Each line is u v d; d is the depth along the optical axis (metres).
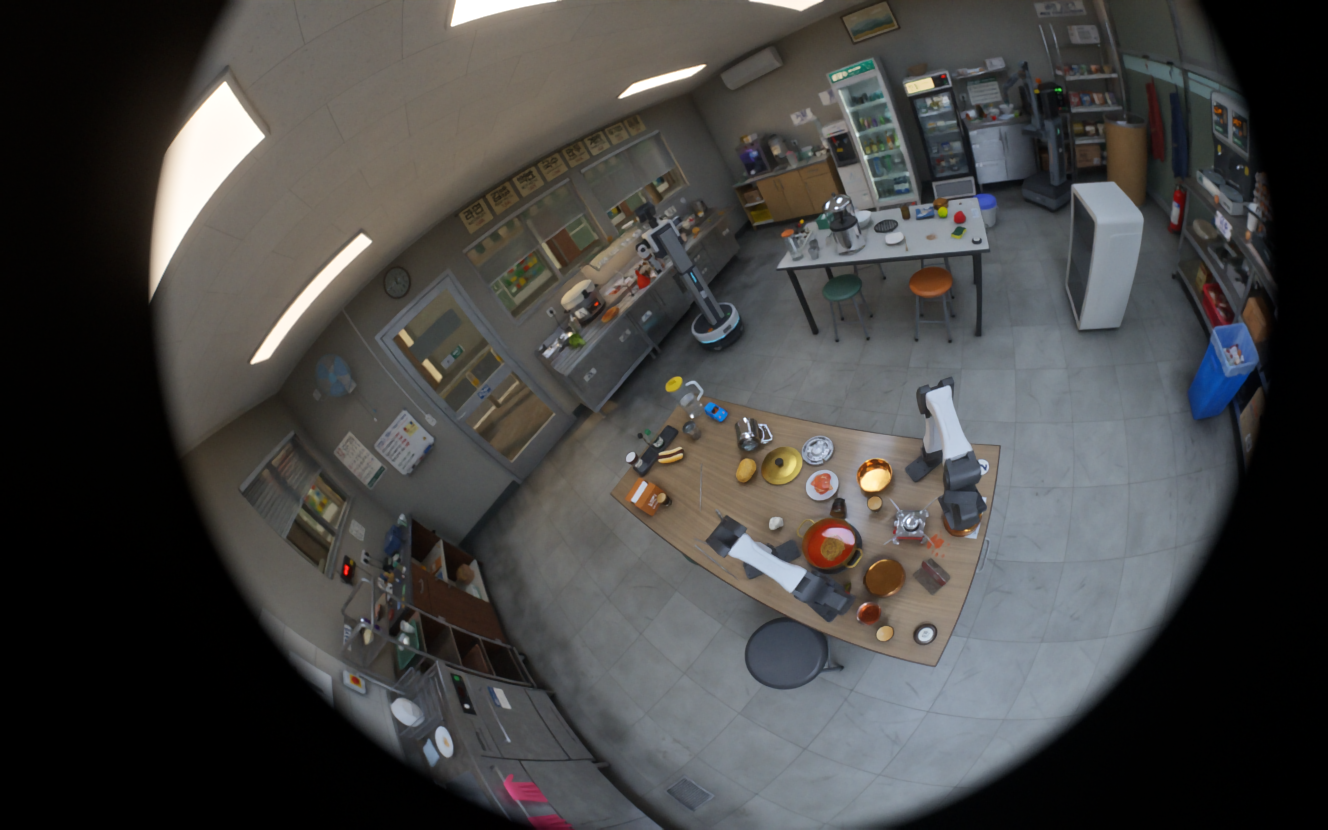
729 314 3.292
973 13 2.019
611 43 1.585
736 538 0.643
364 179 0.863
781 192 4.835
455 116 1.156
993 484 0.625
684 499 1.200
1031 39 1.719
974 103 2.752
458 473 2.348
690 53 2.731
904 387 1.878
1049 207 2.081
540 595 1.528
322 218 0.712
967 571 0.469
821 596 0.492
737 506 1.071
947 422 0.542
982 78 2.483
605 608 1.366
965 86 2.697
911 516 0.673
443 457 2.266
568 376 2.978
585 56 1.562
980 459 0.719
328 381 1.438
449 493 2.212
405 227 1.840
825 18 3.147
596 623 1.266
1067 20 1.187
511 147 2.302
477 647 0.769
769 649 0.680
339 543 0.675
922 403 0.651
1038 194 2.181
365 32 0.306
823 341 2.670
